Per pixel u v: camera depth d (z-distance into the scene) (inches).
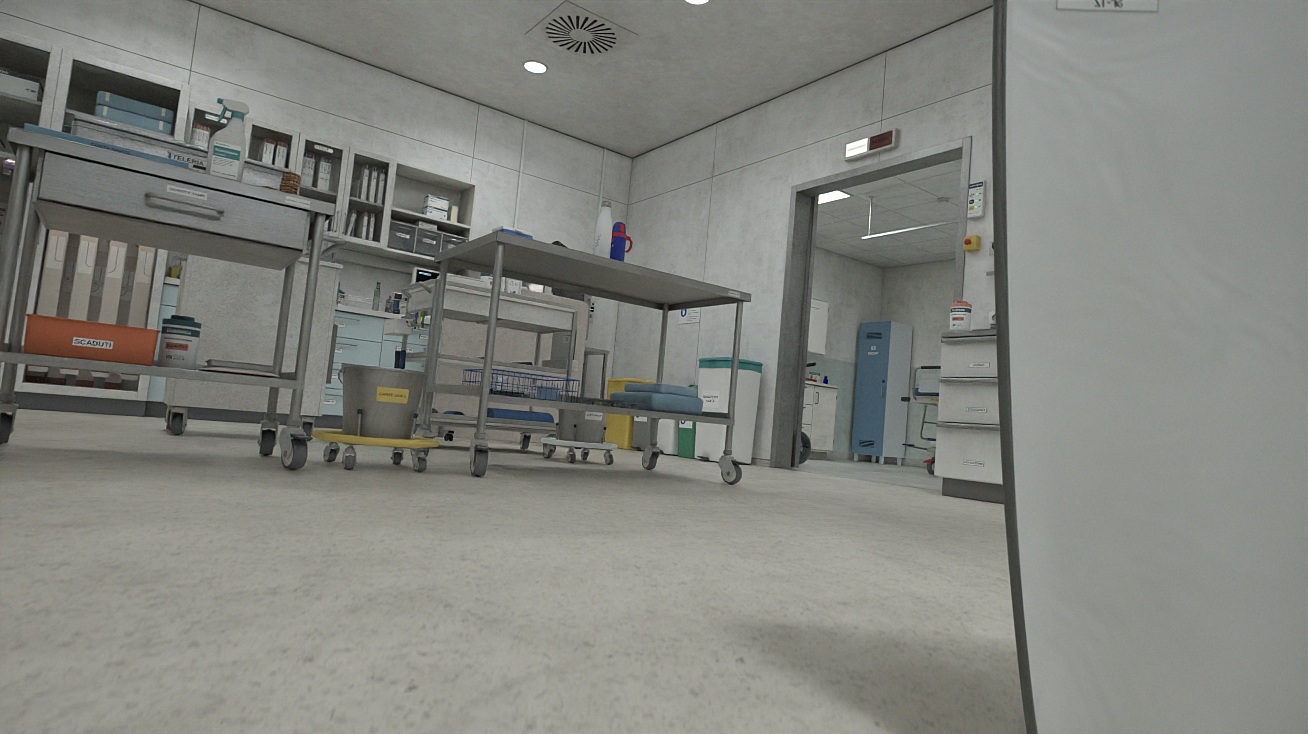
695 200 260.27
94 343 80.92
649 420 243.48
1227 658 21.26
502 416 166.92
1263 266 22.20
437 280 155.92
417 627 31.13
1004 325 21.78
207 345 129.35
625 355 284.74
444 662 27.20
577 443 150.28
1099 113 22.78
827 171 211.28
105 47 194.47
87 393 170.64
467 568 43.40
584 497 87.90
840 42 197.44
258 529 49.53
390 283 238.98
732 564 52.57
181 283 135.14
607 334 289.78
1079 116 22.83
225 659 25.52
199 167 89.62
